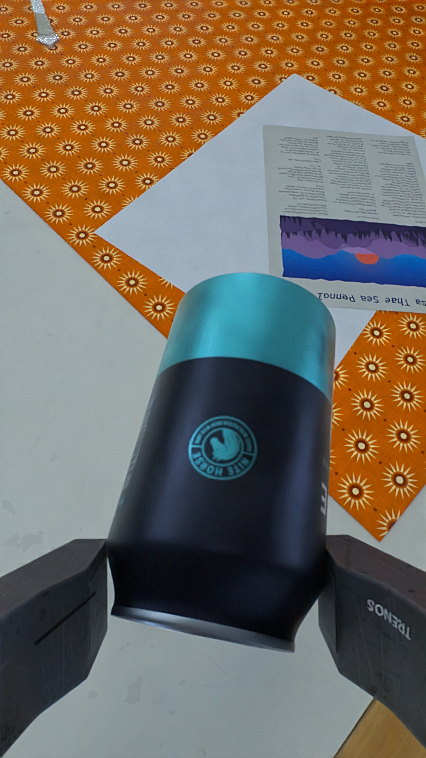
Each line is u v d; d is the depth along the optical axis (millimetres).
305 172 391
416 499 267
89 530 243
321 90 453
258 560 93
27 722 86
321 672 221
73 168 370
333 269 342
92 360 291
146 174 375
